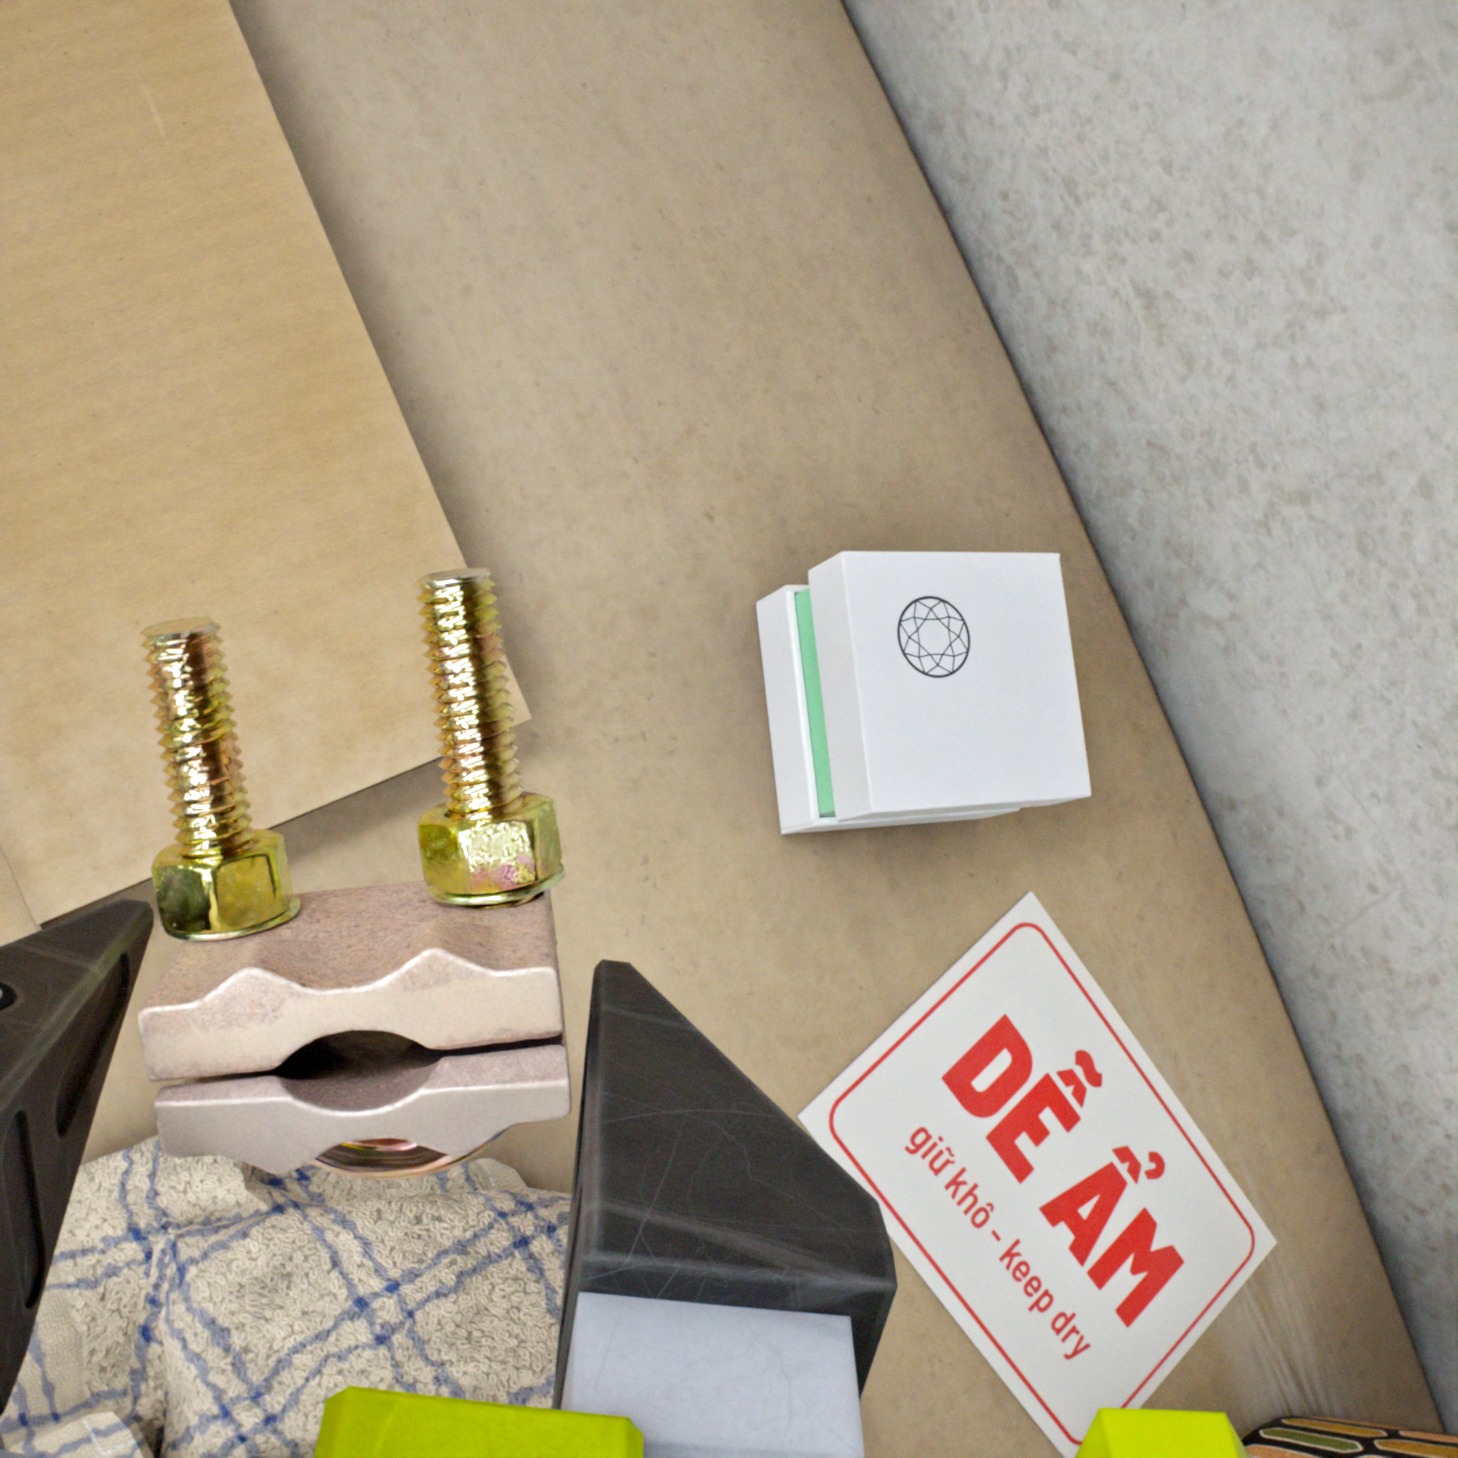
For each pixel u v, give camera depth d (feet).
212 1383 0.945
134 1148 1.033
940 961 1.344
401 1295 0.988
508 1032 0.522
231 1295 0.961
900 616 1.193
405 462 1.174
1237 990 1.462
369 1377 0.966
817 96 1.440
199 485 1.110
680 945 1.257
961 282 1.468
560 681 1.253
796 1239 0.428
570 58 1.346
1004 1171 1.332
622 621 1.282
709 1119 0.490
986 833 1.382
